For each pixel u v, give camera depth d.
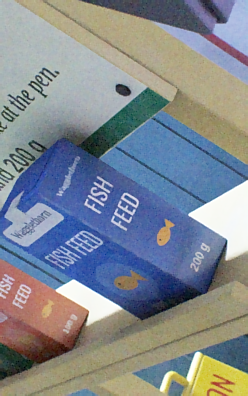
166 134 2.988
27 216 0.853
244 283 0.796
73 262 0.890
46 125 0.864
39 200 0.824
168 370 2.802
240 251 0.837
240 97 0.792
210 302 0.771
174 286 0.856
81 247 0.862
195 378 2.432
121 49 0.764
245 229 0.853
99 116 0.821
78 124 0.843
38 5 0.745
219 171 3.023
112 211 0.838
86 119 0.832
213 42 2.965
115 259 0.857
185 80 0.778
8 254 2.716
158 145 2.968
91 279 0.904
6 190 0.994
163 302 0.888
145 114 0.793
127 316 0.994
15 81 0.827
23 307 1.083
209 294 0.779
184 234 0.858
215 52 3.025
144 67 0.766
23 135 0.893
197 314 0.795
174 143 2.990
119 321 1.007
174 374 2.415
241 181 3.042
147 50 0.772
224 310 0.771
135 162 2.926
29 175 0.873
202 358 2.460
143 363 0.926
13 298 1.081
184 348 0.860
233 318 0.777
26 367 1.189
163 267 0.842
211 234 0.868
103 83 0.781
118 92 0.776
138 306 0.913
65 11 0.754
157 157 2.957
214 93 0.785
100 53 0.754
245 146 0.800
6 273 1.086
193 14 0.133
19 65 0.806
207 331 0.815
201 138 3.029
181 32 2.999
